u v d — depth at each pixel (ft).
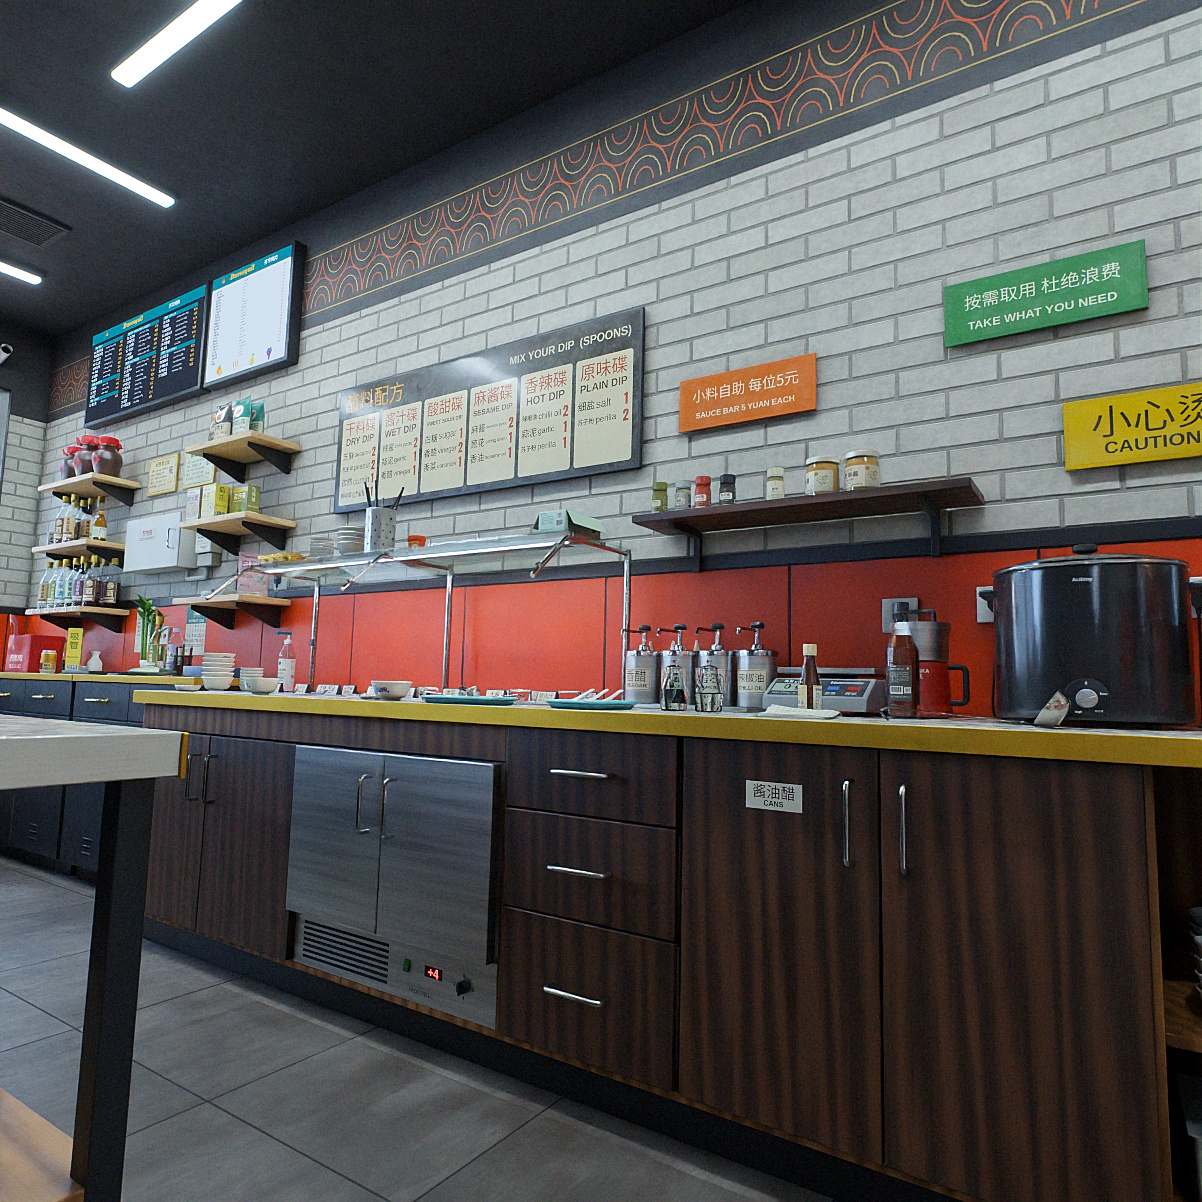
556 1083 5.777
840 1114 4.462
